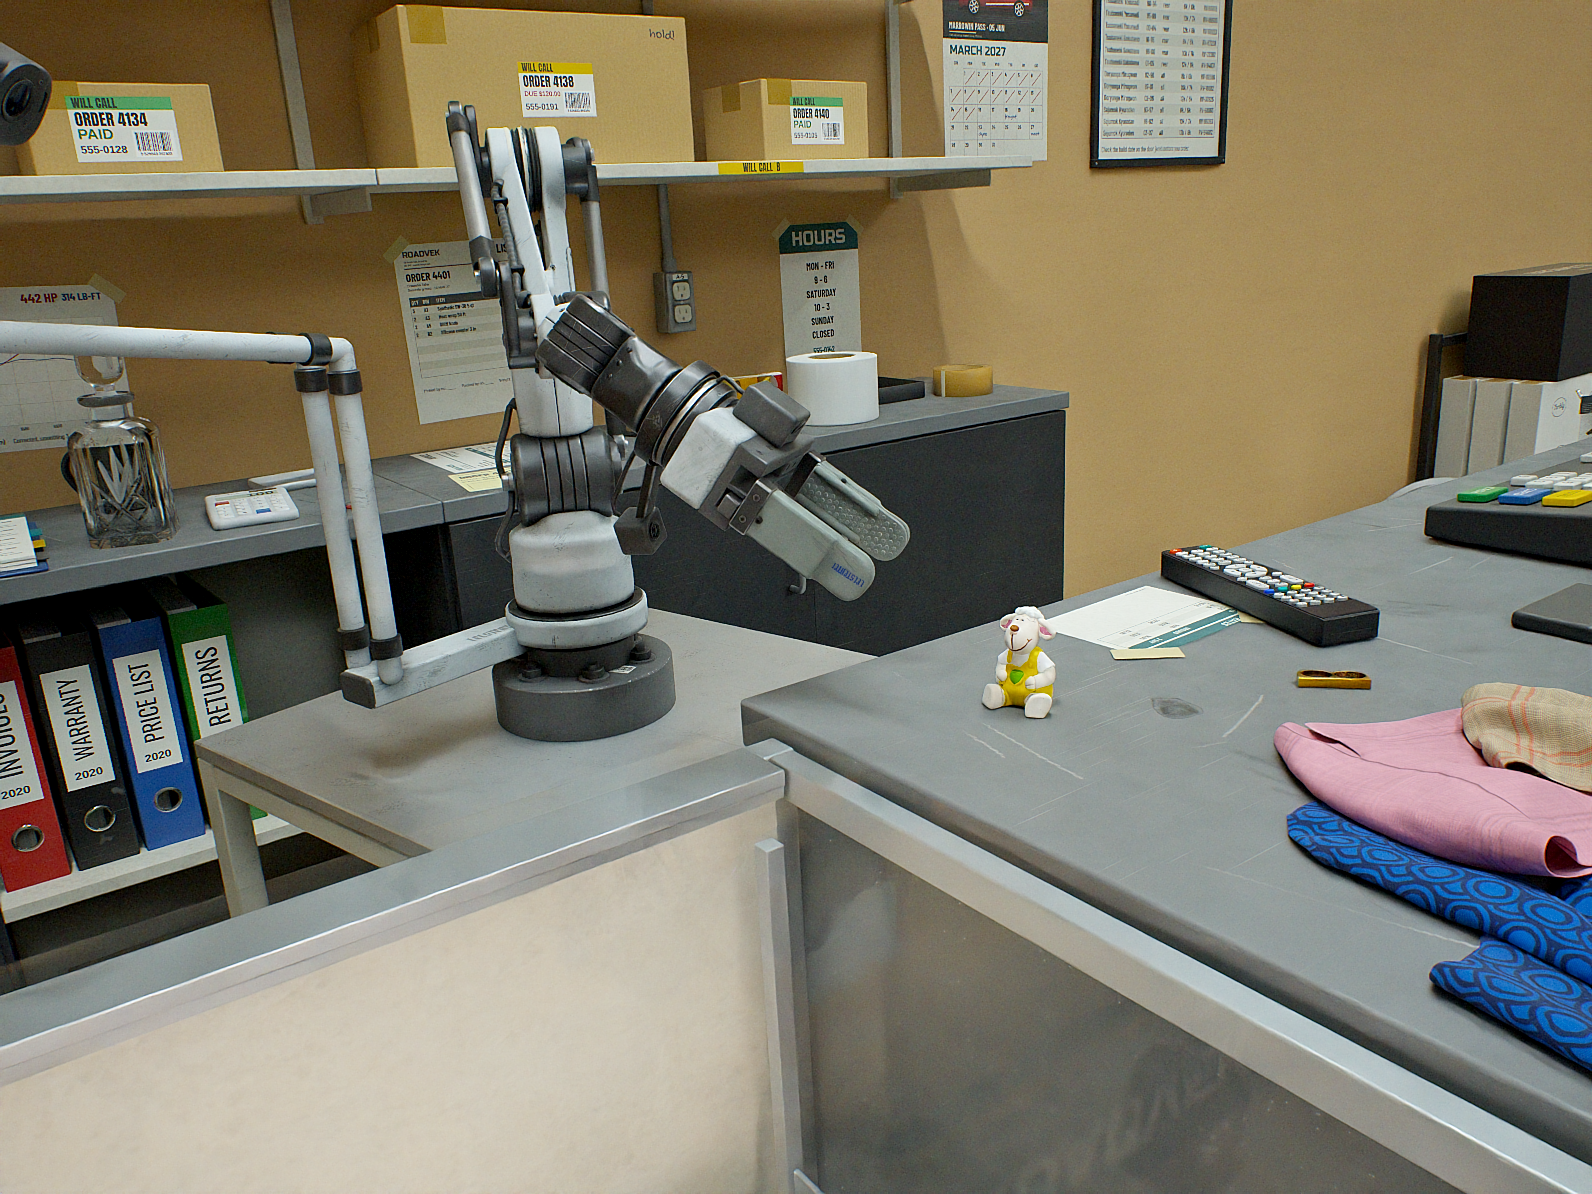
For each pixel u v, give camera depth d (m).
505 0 1.955
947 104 2.514
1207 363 3.189
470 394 2.054
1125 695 0.747
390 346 1.962
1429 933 0.494
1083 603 0.923
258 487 1.759
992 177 2.628
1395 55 3.391
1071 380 2.902
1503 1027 0.437
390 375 1.972
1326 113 3.264
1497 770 0.568
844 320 2.476
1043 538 2.348
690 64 2.164
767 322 2.370
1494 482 1.227
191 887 1.943
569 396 1.016
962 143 2.558
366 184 1.585
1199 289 3.108
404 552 1.803
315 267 1.872
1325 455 3.601
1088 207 2.816
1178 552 0.959
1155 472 3.157
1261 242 3.216
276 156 1.809
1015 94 2.616
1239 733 0.686
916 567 2.170
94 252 1.700
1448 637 0.815
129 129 1.441
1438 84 3.544
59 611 1.670
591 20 1.736
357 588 0.965
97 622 1.574
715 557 1.914
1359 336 3.576
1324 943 0.491
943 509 2.179
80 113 1.410
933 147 2.518
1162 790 0.625
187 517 1.619
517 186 0.953
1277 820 0.589
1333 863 0.539
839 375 2.038
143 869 1.550
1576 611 0.815
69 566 1.398
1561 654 0.776
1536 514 0.960
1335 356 3.525
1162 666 0.790
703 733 1.041
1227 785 0.627
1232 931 0.502
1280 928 0.503
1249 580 0.880
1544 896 0.493
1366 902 0.518
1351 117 3.332
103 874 1.538
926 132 2.499
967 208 2.605
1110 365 2.971
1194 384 3.175
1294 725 0.661
